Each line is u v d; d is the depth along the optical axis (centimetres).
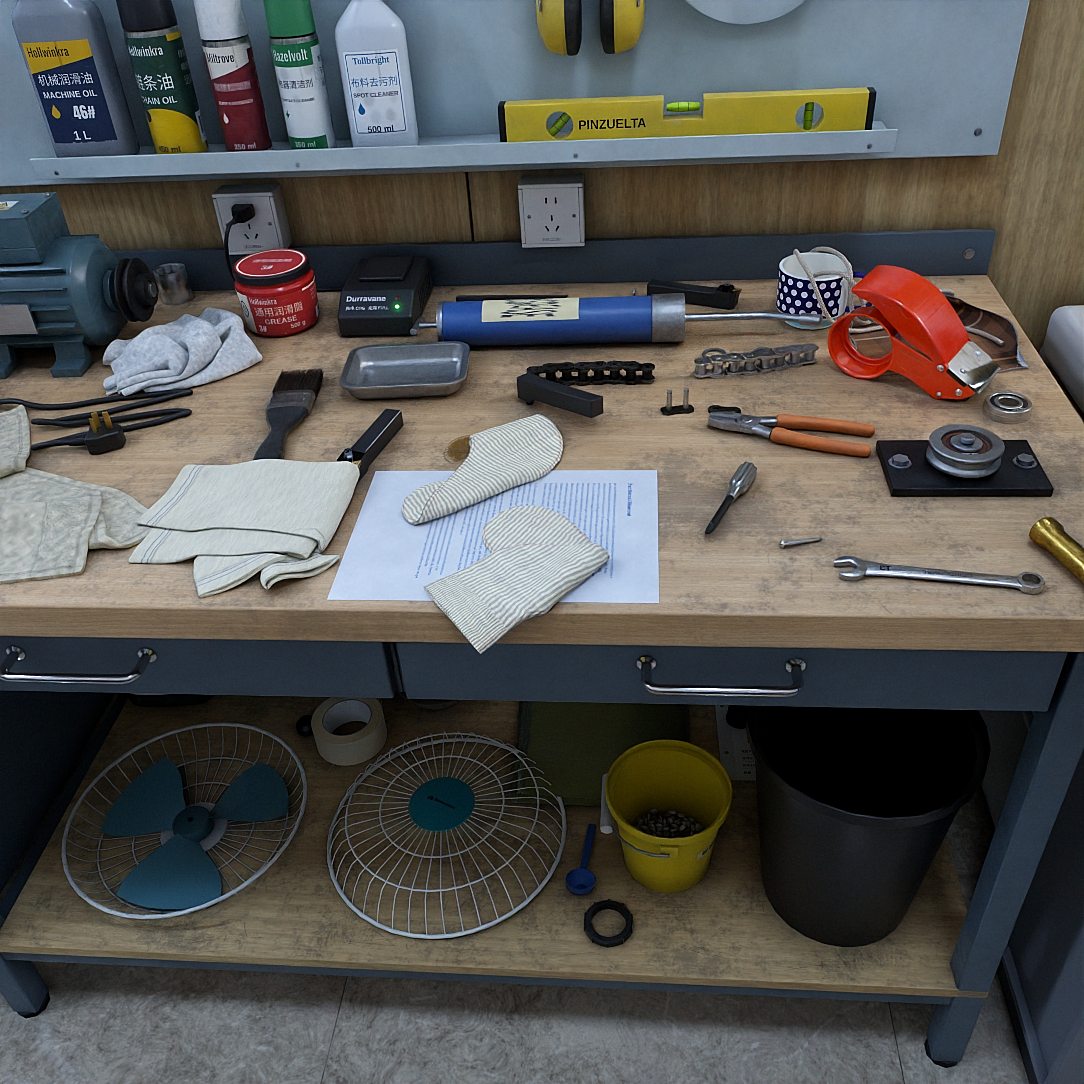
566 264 143.6
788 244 139.3
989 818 171.5
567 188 134.6
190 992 154.7
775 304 135.6
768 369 120.5
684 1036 145.1
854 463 104.6
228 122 127.8
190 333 127.4
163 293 145.8
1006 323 122.9
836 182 135.4
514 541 96.4
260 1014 151.3
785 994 133.3
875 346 124.4
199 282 149.8
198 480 106.7
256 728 164.5
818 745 141.0
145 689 106.0
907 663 95.2
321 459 111.0
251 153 128.1
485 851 148.9
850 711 137.7
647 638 89.9
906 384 116.9
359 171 137.6
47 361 134.3
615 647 97.0
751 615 87.4
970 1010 131.1
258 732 170.2
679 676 98.6
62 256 125.4
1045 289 141.9
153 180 140.6
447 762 162.7
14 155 140.1
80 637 102.1
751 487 102.2
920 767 134.5
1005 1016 144.8
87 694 172.9
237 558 95.9
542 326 126.1
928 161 132.9
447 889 137.2
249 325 136.4
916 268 139.8
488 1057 144.3
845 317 115.3
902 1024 144.8
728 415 111.0
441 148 125.8
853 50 123.8
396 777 152.5
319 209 143.4
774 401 115.5
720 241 139.8
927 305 111.6
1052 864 130.4
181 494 105.5
